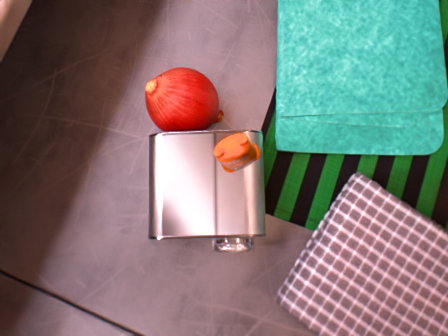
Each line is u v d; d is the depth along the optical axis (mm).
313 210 690
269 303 670
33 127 731
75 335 670
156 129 724
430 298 605
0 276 689
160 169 652
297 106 712
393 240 613
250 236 629
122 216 700
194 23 755
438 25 733
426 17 733
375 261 610
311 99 713
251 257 683
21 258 693
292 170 702
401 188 692
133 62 745
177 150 655
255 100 727
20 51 755
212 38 749
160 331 668
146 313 673
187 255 686
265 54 741
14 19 595
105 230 697
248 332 664
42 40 758
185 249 688
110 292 680
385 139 702
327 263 612
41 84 744
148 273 683
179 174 649
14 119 734
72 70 746
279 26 737
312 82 718
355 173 675
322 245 619
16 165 720
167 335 666
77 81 743
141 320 671
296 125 710
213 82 735
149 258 687
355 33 731
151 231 642
